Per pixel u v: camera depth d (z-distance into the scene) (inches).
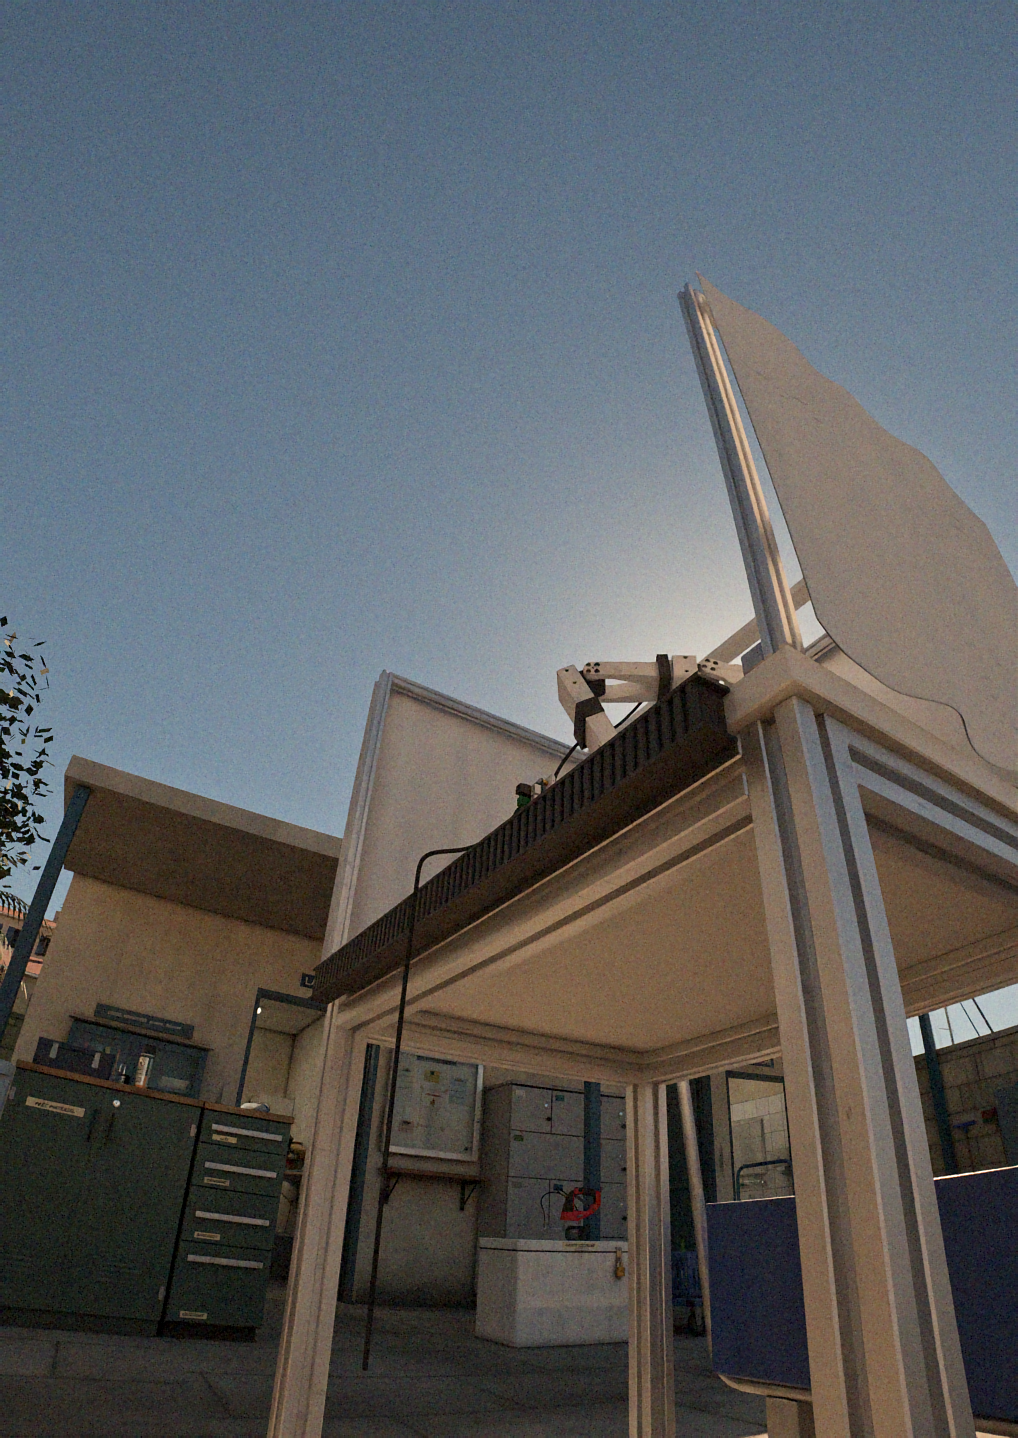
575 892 23.01
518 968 34.29
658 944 31.33
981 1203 31.74
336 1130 35.38
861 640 19.60
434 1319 156.26
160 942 199.36
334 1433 61.60
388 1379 87.70
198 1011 195.21
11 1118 102.16
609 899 23.40
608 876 21.85
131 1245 101.60
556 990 36.85
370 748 49.74
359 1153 199.62
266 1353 96.61
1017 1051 229.77
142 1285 99.37
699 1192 49.14
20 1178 98.60
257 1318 104.65
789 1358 36.58
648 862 20.96
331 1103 35.58
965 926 29.75
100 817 168.27
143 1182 107.36
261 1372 83.91
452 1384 87.48
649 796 20.44
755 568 20.40
